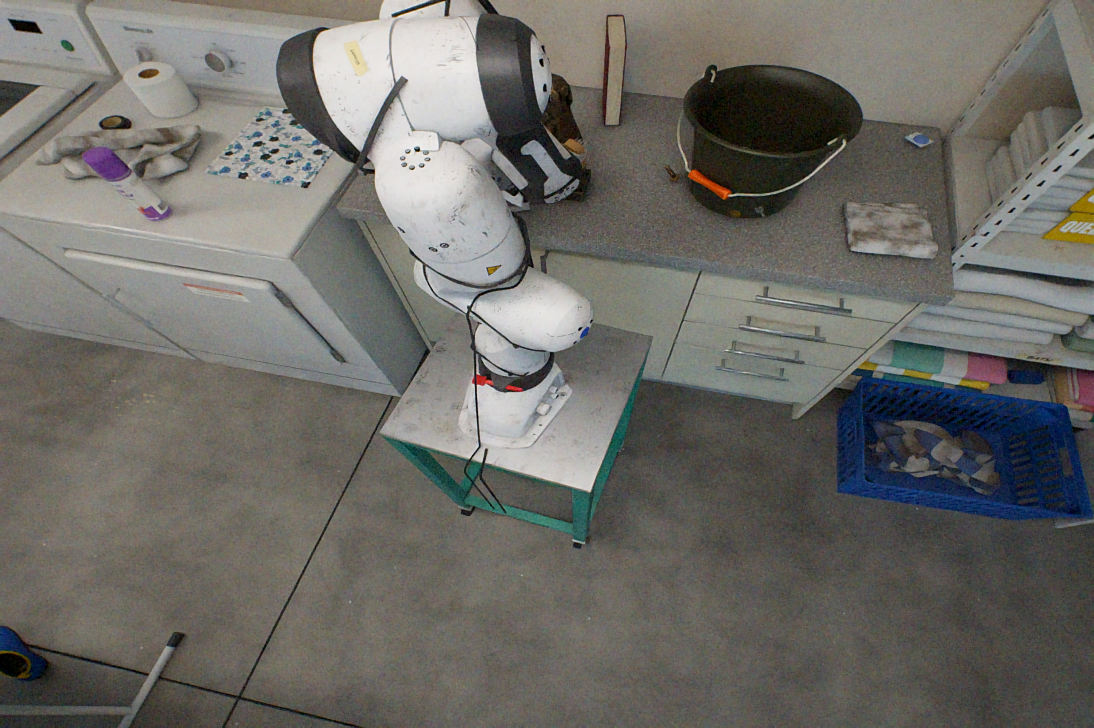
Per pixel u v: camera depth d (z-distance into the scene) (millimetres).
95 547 1733
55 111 1421
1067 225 1163
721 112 1203
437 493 1816
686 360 1695
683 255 1179
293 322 1467
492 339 827
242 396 2005
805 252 1182
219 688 1535
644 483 1829
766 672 1545
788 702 1508
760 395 1820
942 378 1724
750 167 1068
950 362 1683
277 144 1360
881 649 1573
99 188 1289
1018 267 1213
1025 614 1617
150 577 1686
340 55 441
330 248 1323
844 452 1789
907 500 1786
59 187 1292
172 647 1570
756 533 1742
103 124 1381
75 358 2093
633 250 1189
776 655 1567
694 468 1854
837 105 1106
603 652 1574
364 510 1788
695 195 1253
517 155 701
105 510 1794
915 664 1553
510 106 456
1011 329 1473
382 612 1632
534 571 1688
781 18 1232
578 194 1242
